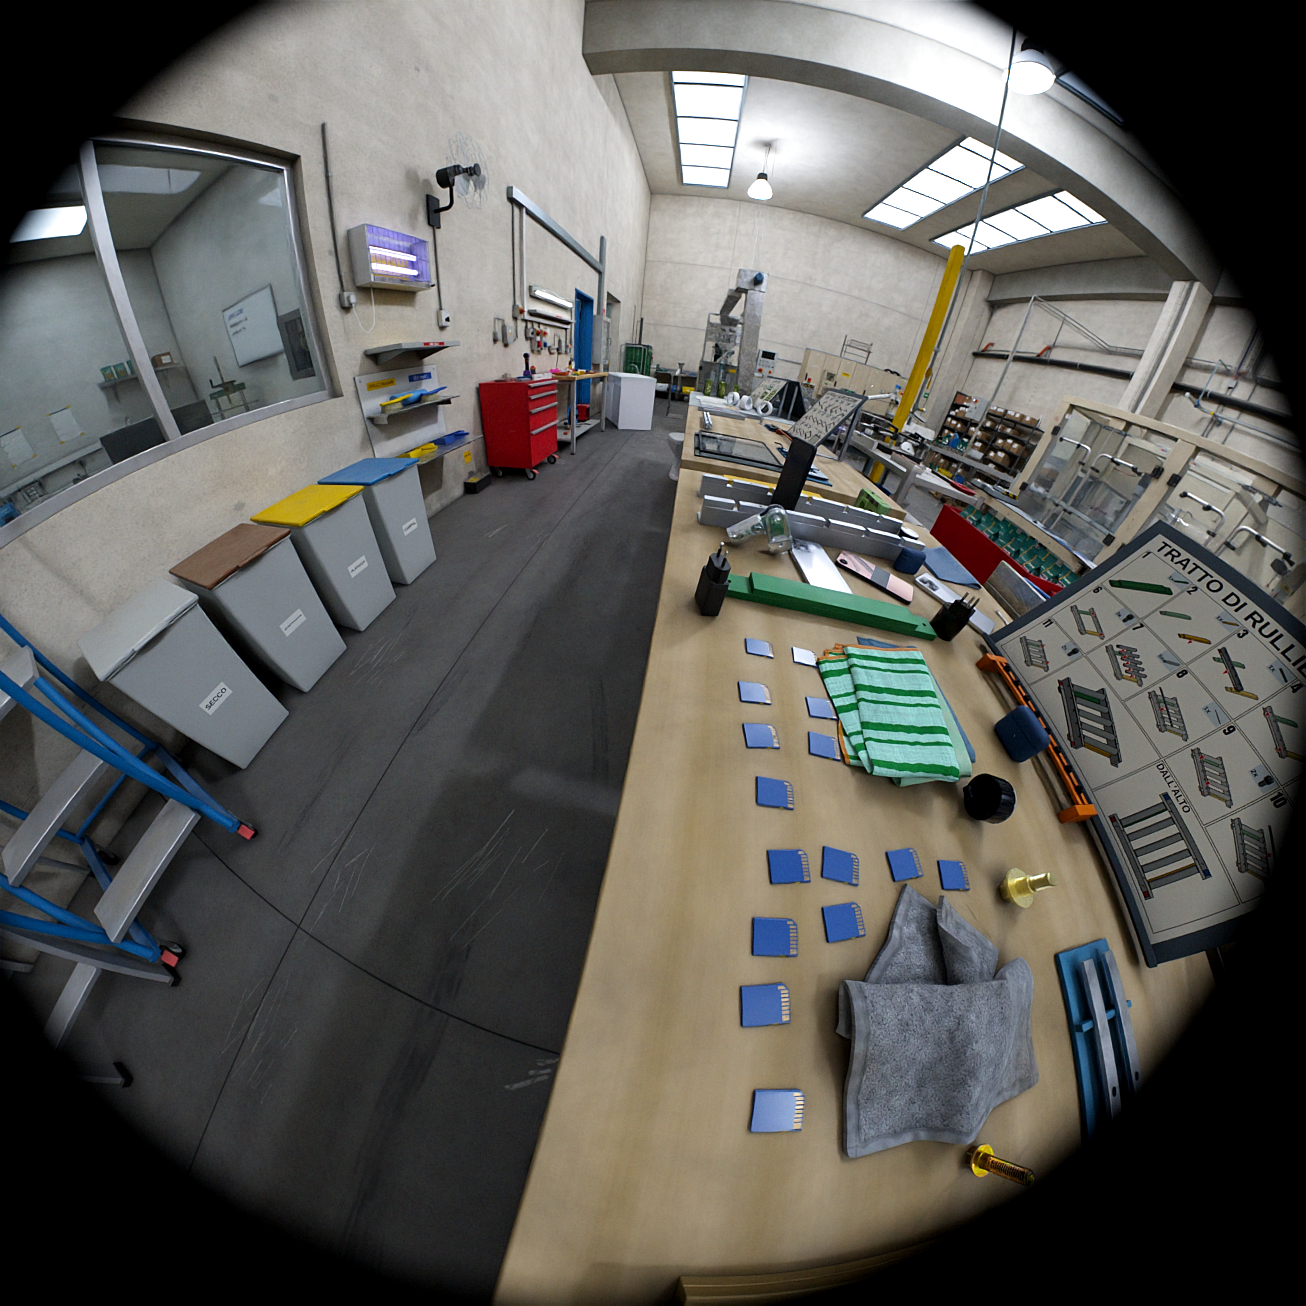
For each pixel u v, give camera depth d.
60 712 0.386
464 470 2.622
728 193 5.109
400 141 0.831
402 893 0.702
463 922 0.676
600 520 2.403
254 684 0.886
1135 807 0.126
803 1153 0.059
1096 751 0.185
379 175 0.873
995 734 0.262
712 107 2.467
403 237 1.156
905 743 0.241
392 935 0.615
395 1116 0.294
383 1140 0.244
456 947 0.626
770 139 2.950
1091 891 0.119
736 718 0.284
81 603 0.458
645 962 0.148
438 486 2.347
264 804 0.783
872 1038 0.092
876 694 0.286
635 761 0.251
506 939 0.660
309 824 0.780
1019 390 4.536
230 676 0.790
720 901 0.175
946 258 4.597
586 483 2.979
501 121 1.261
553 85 1.398
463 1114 0.332
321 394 1.258
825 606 0.390
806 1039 0.108
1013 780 0.219
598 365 5.502
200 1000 0.319
